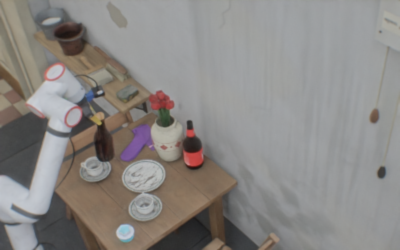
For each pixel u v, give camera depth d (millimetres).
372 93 1655
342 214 2114
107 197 2585
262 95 2114
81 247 3282
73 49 3115
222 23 2071
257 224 2739
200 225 3333
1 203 2073
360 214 2023
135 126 2890
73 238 3329
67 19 3296
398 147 1689
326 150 1980
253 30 1946
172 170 2671
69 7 3172
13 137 3940
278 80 1985
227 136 2504
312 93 1874
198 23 2200
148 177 2645
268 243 2311
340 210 2110
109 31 2912
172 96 2731
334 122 1864
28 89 4086
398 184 1777
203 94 2473
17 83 4061
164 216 2491
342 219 2131
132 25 2665
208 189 2579
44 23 3255
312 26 1705
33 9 3338
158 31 2493
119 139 2833
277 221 2557
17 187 2100
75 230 3367
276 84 2007
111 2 2708
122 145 2804
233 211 2881
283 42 1853
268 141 2254
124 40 2825
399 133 1655
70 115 1948
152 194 2580
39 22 3235
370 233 2036
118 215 2511
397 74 1541
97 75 2970
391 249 1987
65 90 2044
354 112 1761
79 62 3105
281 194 2398
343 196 2047
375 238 2028
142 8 2497
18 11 3269
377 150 1770
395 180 1778
